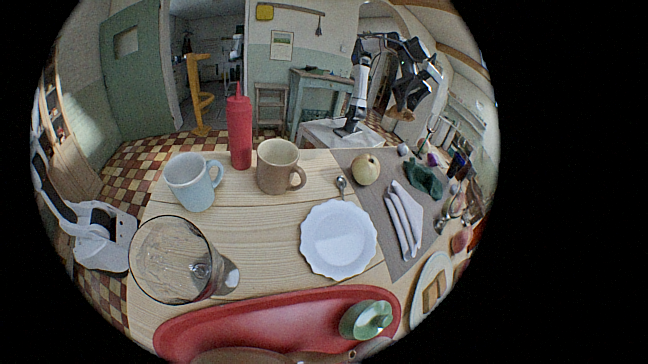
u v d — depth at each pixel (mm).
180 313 85
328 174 348
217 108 2610
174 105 1783
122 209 826
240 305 112
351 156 408
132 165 1284
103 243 305
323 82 1365
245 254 194
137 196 984
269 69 1553
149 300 81
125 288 292
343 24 1189
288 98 1801
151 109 1545
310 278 158
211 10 2645
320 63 1529
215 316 95
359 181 297
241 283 152
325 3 1031
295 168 248
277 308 118
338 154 414
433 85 1090
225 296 131
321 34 1256
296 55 1463
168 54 1386
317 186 317
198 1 1843
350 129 626
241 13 3256
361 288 115
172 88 1668
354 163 317
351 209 243
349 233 209
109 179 1037
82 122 737
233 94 3350
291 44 1375
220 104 2781
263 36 1306
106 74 959
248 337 71
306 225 226
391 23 1653
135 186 1066
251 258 189
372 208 257
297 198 290
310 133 639
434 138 1909
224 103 2828
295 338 67
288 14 1148
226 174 335
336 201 259
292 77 1571
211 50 4013
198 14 2781
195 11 2462
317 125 689
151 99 1470
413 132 1740
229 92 3108
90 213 364
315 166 370
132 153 1452
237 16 3387
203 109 2485
